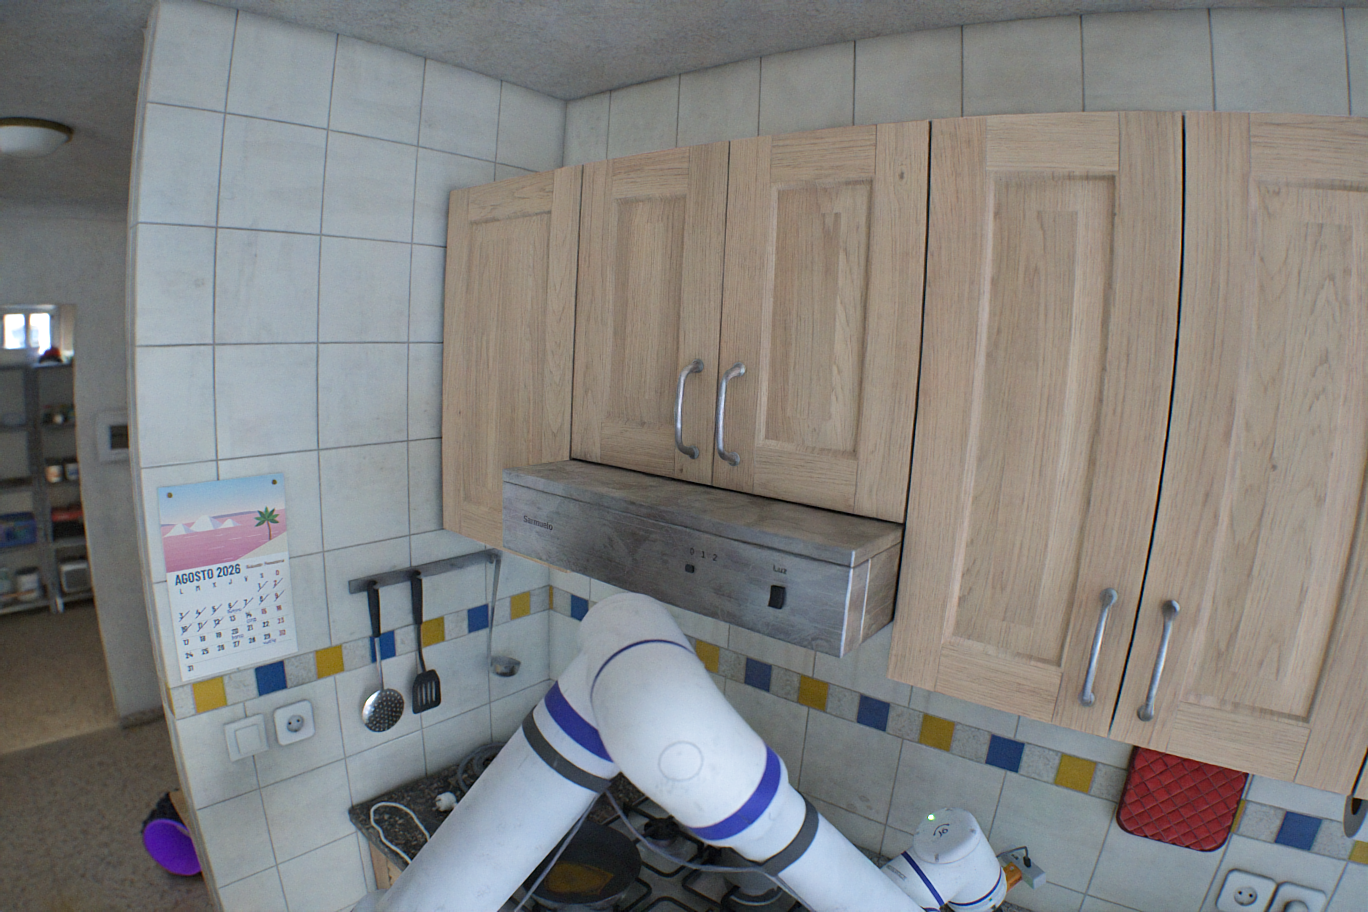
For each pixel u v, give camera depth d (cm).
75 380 260.7
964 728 118.3
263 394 118.9
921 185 82.6
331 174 122.0
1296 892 80.9
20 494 398.1
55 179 202.4
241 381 115.3
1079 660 75.8
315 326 125.1
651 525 94.9
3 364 355.4
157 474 105.1
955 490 84.2
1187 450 66.9
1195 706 67.3
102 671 334.4
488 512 141.6
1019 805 112.3
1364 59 68.4
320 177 120.4
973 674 84.3
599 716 63.7
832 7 105.7
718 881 127.9
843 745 134.0
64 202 237.7
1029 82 100.4
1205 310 64.2
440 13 111.4
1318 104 74.0
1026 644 80.4
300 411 125.3
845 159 88.4
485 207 134.2
